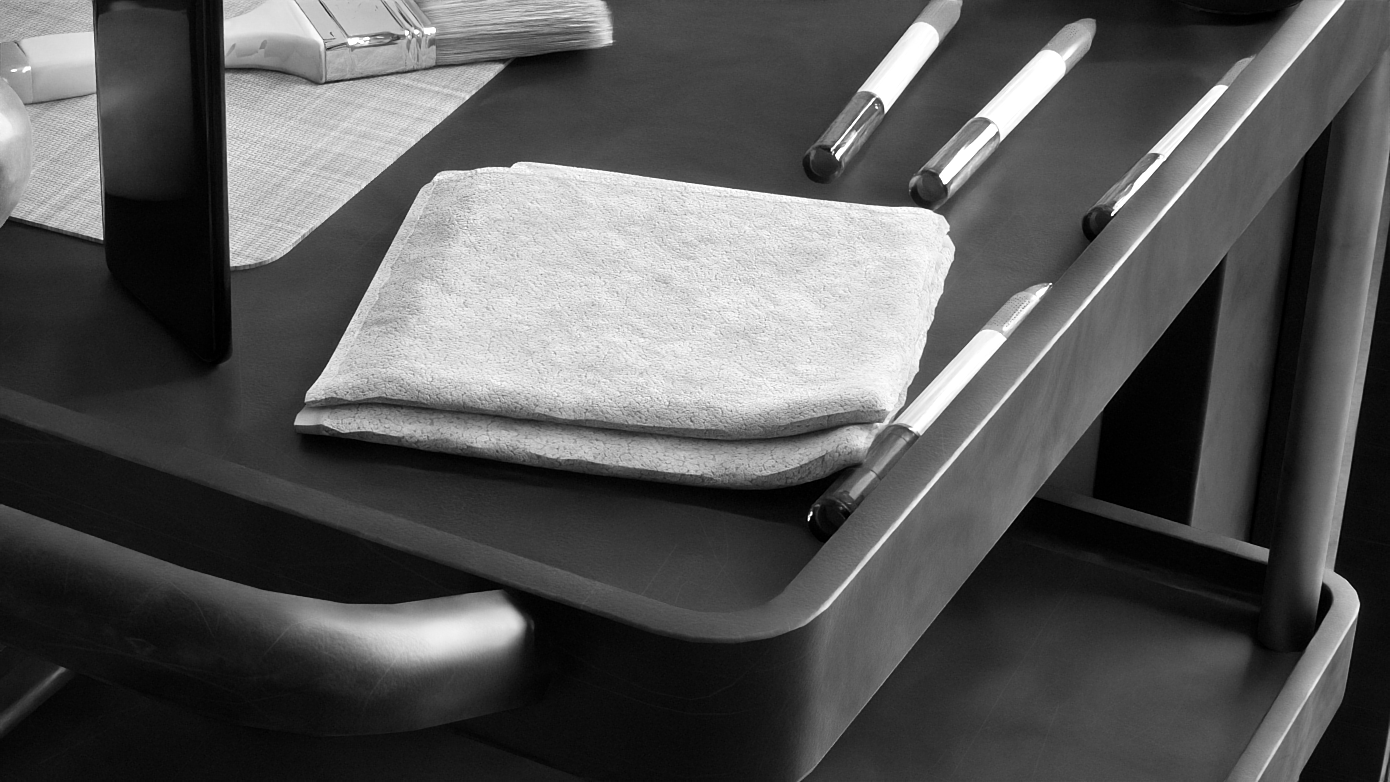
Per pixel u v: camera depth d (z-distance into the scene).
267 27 1.058
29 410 0.836
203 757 1.329
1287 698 1.355
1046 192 1.012
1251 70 1.043
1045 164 1.029
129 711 1.353
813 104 1.059
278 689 0.702
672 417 0.857
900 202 1.003
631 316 0.901
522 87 1.062
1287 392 1.600
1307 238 1.559
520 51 1.072
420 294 0.908
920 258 0.937
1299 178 1.545
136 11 0.880
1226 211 1.023
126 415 0.878
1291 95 1.062
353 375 0.874
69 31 1.083
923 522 0.825
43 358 0.902
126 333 0.916
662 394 0.865
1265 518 1.636
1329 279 1.335
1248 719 1.379
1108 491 1.535
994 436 0.861
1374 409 1.708
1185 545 1.458
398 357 0.877
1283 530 1.397
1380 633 1.767
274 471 0.857
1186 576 1.464
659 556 0.830
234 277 0.946
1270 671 1.410
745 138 1.036
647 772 0.784
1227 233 1.031
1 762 1.319
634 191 0.965
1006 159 1.031
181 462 0.818
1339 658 1.400
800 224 0.951
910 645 0.842
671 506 0.851
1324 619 1.406
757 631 0.765
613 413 0.859
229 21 1.064
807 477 0.847
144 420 0.877
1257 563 1.445
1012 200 1.007
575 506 0.849
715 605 0.812
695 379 0.874
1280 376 1.598
